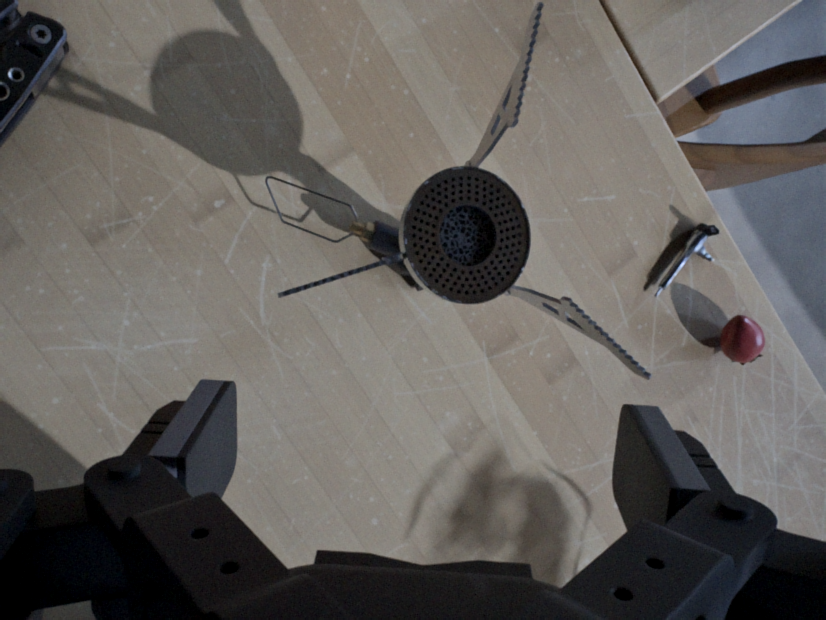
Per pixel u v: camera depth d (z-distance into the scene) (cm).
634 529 11.8
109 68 36.9
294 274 39.2
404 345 40.9
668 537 11.7
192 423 15.6
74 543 13.2
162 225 37.4
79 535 13.2
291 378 39.0
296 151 39.5
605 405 44.5
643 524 11.9
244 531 11.3
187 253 37.7
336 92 40.2
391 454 40.5
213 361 37.9
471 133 42.5
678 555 11.3
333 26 40.3
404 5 41.5
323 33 40.1
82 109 36.5
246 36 38.9
